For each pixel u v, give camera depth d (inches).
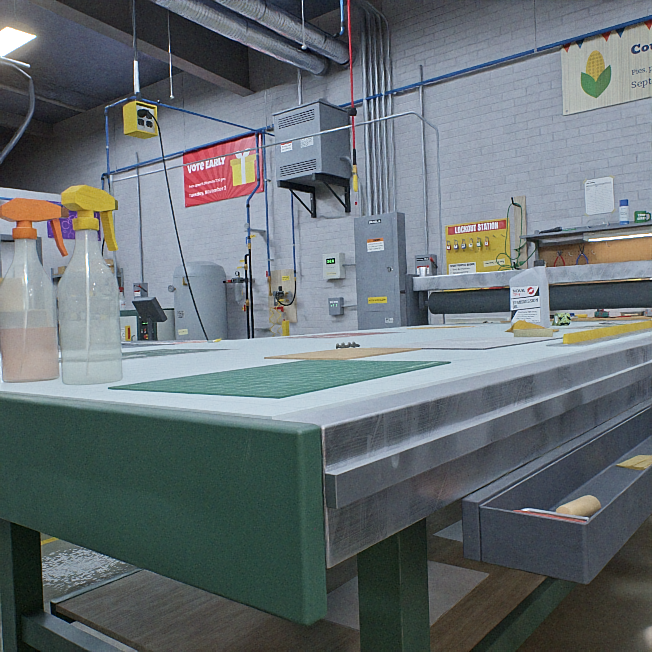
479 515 29.32
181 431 24.86
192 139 322.73
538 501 34.74
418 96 242.57
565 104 208.75
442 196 237.88
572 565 26.75
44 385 38.37
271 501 22.01
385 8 250.13
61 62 314.85
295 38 236.81
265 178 288.95
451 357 48.08
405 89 243.20
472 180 230.28
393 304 245.81
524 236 207.15
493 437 31.43
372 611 38.54
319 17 270.29
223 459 23.44
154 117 113.41
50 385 38.23
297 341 86.67
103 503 28.38
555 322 109.69
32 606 68.40
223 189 309.41
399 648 37.44
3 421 33.94
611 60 199.65
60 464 30.52
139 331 306.67
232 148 304.58
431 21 238.06
